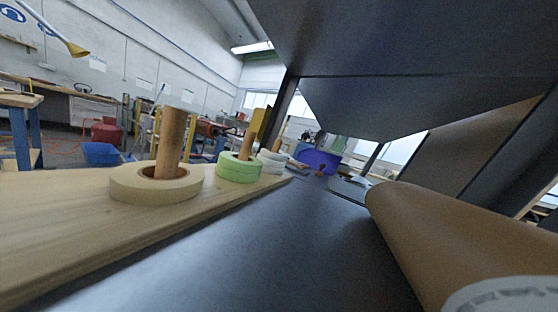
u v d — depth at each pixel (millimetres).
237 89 5012
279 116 424
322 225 176
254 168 205
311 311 79
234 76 4681
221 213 142
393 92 331
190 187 124
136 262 78
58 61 2087
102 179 120
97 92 2506
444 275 74
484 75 218
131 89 2839
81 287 62
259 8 214
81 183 108
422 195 152
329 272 108
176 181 122
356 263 127
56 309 54
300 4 190
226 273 86
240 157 224
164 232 93
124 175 108
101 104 2204
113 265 73
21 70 1902
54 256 60
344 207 266
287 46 280
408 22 173
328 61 289
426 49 201
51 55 2024
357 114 551
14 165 881
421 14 161
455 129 453
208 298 71
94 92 2479
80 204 89
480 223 88
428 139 577
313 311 79
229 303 72
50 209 80
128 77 2733
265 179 254
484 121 364
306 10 195
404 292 110
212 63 3915
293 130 3760
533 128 191
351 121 670
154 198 105
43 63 1980
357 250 146
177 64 3235
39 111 2092
